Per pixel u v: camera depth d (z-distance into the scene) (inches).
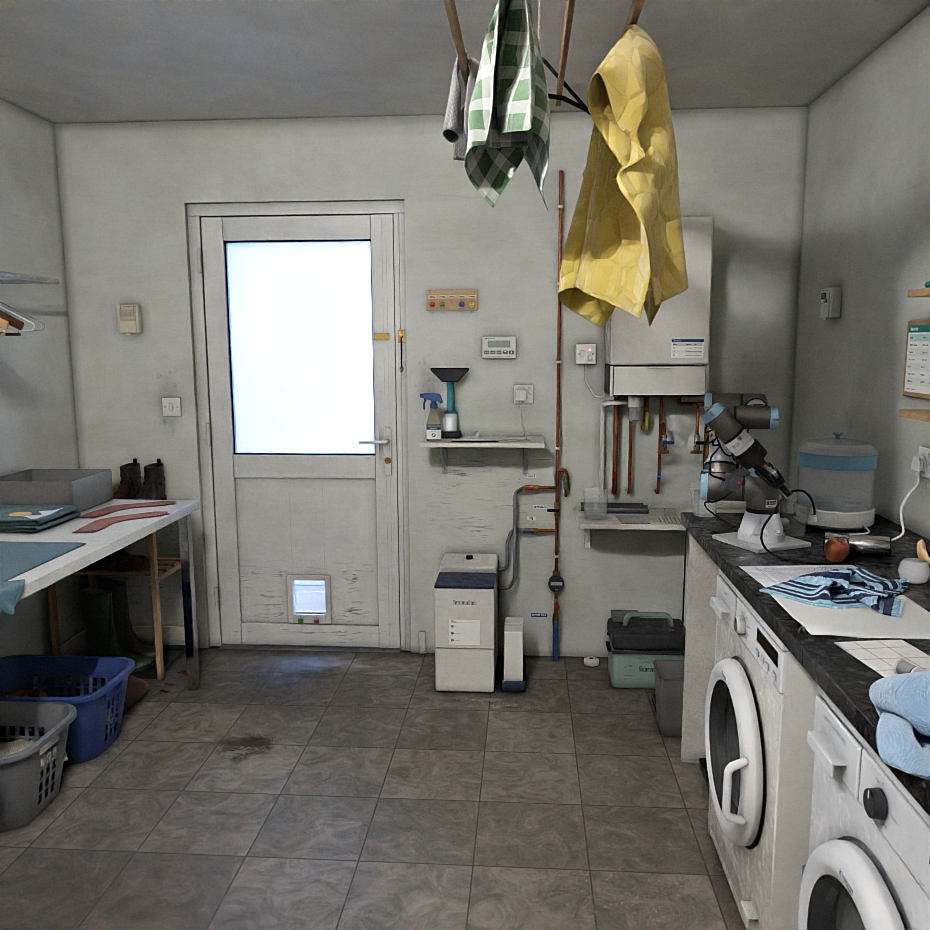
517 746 118.88
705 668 111.97
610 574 149.91
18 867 91.89
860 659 58.64
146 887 88.43
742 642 81.74
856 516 97.55
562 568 150.36
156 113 138.52
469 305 143.59
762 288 140.73
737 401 94.01
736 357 142.72
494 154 60.87
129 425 152.06
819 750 56.98
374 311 147.05
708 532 98.01
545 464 147.77
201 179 144.58
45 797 105.74
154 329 149.09
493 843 95.94
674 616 150.23
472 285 144.03
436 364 146.49
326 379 150.17
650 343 132.41
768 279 140.45
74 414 152.02
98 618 144.71
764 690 74.15
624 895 86.86
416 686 139.69
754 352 142.38
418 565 152.17
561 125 139.11
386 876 90.09
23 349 136.49
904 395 99.66
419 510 150.62
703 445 145.33
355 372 149.61
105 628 145.25
